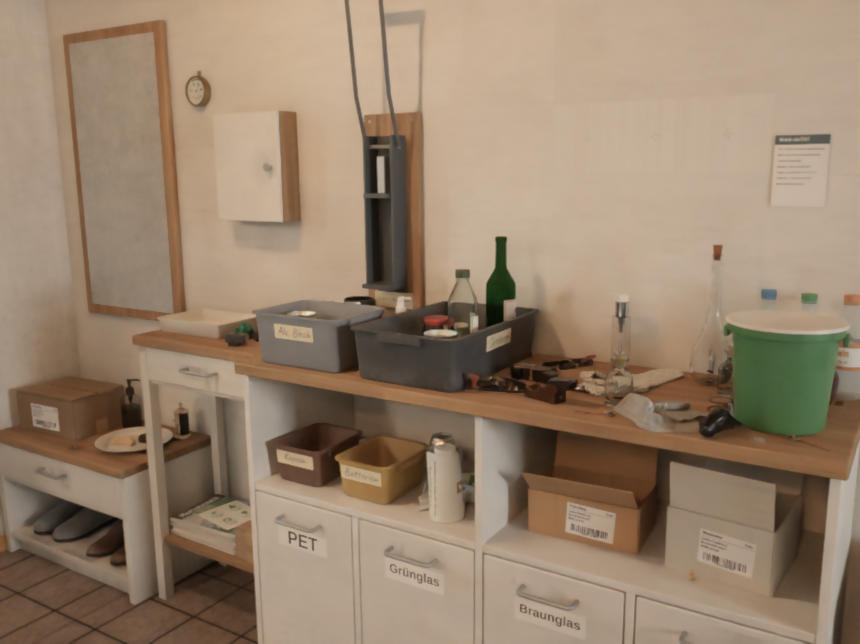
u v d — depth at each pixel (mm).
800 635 1382
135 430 2799
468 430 2193
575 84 1892
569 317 1999
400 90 2151
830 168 1637
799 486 1629
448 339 1668
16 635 2399
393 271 2158
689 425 1469
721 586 1529
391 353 1754
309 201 2383
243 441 2711
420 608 1828
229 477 2780
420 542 1796
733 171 1737
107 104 2756
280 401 2114
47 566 2815
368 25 2171
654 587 1528
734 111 1716
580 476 1863
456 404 1658
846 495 1443
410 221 2180
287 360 1937
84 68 2789
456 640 1787
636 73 1812
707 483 1519
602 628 1585
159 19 2590
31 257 2930
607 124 1867
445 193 2130
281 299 2509
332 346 1852
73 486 2629
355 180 2280
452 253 2149
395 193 2129
